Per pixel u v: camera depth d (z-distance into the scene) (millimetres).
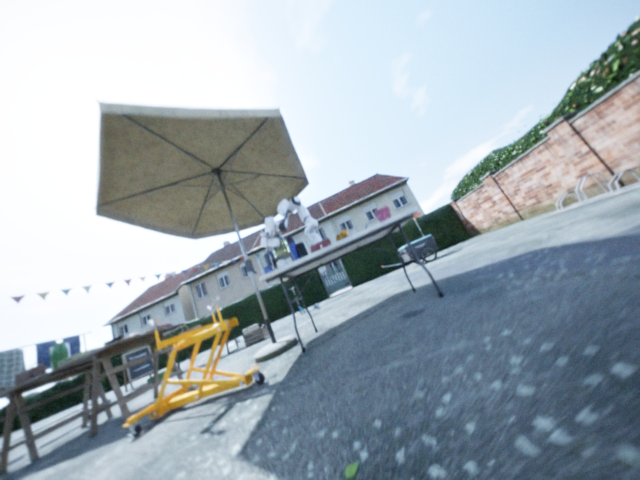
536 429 364
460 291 1387
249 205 3256
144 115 1430
